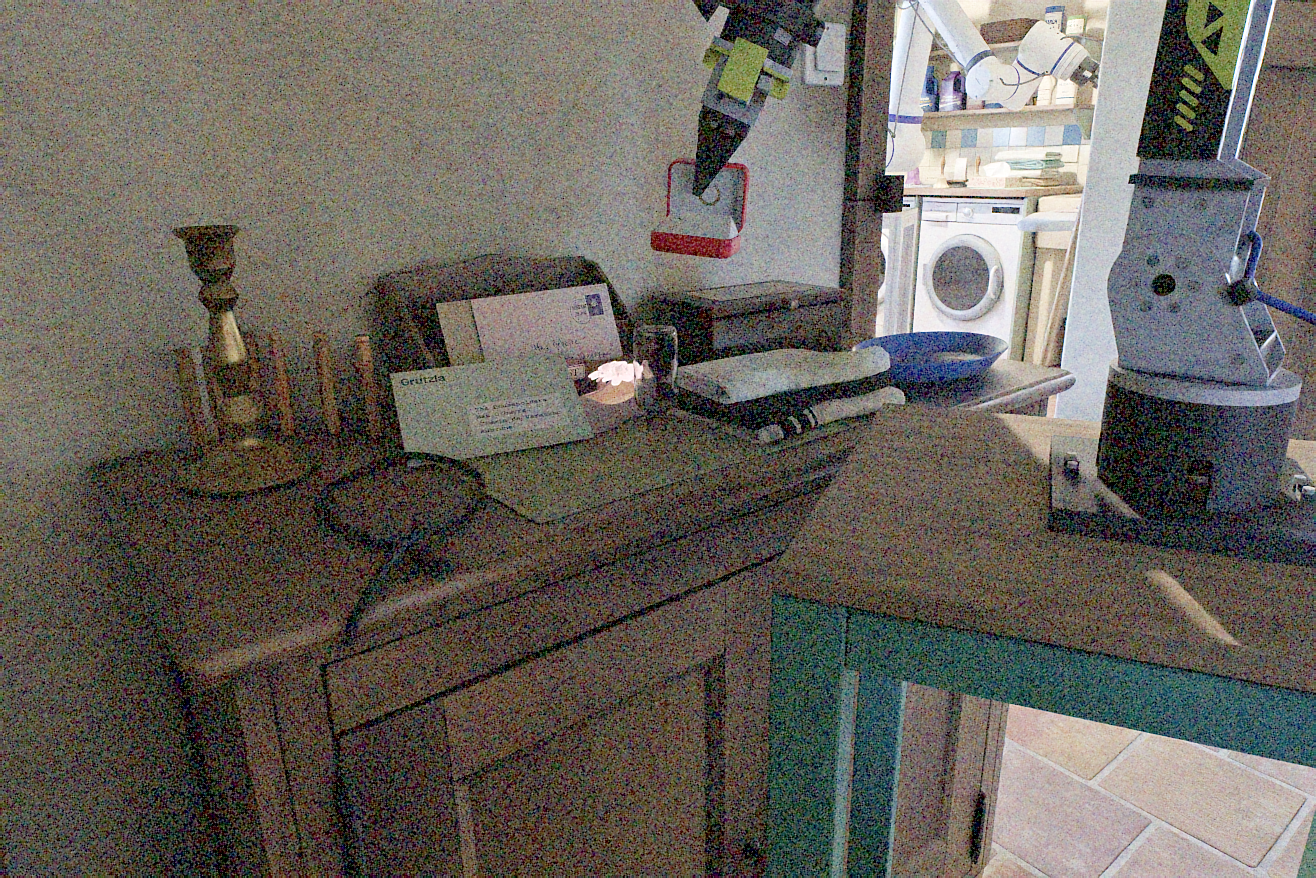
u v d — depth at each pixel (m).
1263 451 0.456
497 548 0.561
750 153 1.162
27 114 0.677
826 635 0.443
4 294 0.694
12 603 0.747
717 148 0.607
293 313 0.838
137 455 0.757
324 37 0.798
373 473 0.702
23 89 0.672
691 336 1.000
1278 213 2.034
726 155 0.608
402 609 0.509
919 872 1.088
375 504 0.637
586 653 0.640
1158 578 0.425
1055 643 0.396
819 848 0.485
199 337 0.791
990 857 1.352
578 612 0.626
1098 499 0.484
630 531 0.609
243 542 0.577
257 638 0.463
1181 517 0.458
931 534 0.479
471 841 0.620
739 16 0.583
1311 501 0.474
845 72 1.240
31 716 0.777
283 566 0.541
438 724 0.571
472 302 0.831
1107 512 0.467
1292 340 2.200
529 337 0.864
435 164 0.892
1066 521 0.474
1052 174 4.421
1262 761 1.553
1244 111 0.465
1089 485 0.505
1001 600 0.407
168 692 0.847
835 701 0.452
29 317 0.708
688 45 1.057
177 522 0.611
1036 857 1.350
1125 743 1.607
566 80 0.964
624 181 1.044
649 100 1.040
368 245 0.868
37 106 0.679
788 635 0.452
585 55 0.972
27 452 0.729
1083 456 0.553
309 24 0.788
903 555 0.454
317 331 0.780
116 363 0.754
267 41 0.770
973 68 2.495
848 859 0.849
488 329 0.839
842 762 0.479
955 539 0.472
